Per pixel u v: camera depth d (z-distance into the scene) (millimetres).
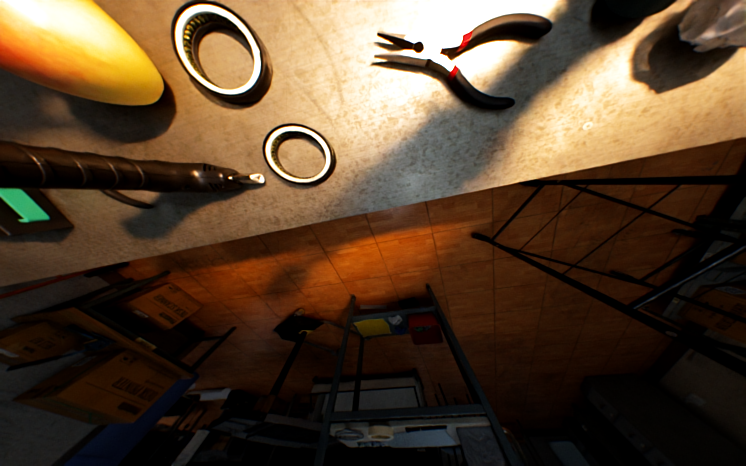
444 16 119
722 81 133
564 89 137
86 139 162
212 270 1306
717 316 1088
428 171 169
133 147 164
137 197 188
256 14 121
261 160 167
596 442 2309
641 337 1599
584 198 981
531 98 140
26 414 905
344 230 1115
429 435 666
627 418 1613
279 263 1259
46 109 151
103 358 1011
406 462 1361
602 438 2004
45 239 218
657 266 1202
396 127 152
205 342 1794
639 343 1645
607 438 1997
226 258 1247
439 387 2101
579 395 2218
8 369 760
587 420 2156
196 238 213
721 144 839
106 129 157
